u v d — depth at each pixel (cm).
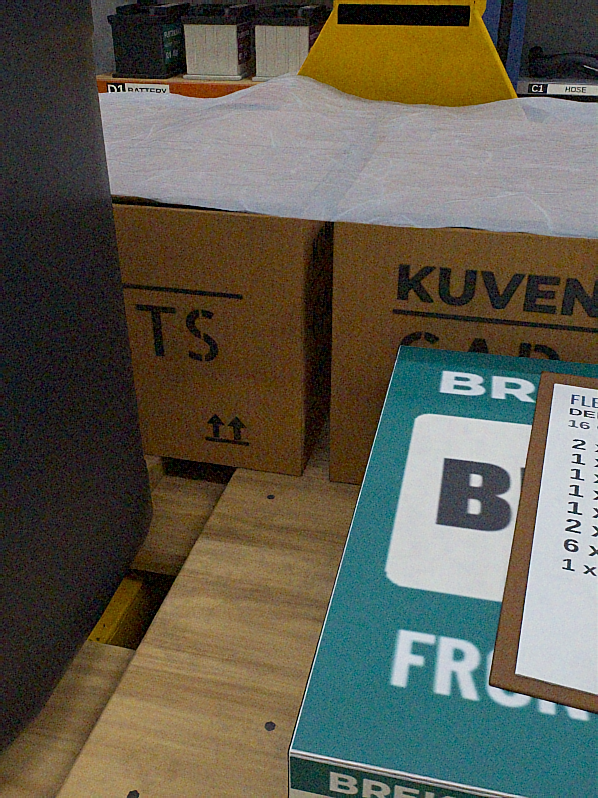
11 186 31.5
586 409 41.0
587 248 43.8
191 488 59.2
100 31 278.4
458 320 47.7
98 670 44.4
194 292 51.3
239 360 53.0
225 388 54.4
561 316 46.0
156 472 58.9
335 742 24.3
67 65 34.8
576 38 243.4
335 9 72.4
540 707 25.4
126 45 234.7
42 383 35.5
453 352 47.3
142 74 237.3
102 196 39.6
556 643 27.4
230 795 35.5
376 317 49.0
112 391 43.0
